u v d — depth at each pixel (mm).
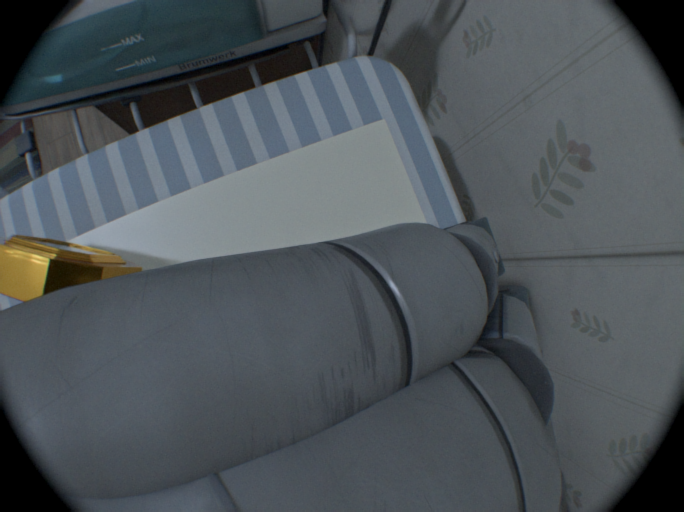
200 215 214
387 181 229
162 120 647
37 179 203
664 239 169
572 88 193
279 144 223
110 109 537
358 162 227
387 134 231
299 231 221
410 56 363
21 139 213
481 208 353
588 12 156
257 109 222
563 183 234
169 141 214
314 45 612
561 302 283
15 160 957
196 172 215
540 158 246
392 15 359
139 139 211
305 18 213
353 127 229
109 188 208
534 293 318
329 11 532
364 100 231
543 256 286
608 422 266
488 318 61
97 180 207
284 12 201
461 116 322
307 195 222
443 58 309
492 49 244
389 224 229
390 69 234
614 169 188
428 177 235
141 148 211
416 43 340
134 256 207
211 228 214
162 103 593
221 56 216
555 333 307
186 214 212
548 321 311
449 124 348
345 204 225
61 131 991
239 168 219
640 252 190
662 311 185
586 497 327
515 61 228
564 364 308
